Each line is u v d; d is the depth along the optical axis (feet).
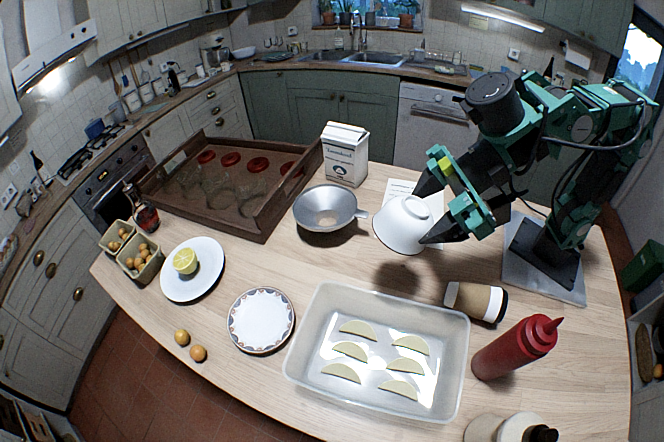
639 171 5.059
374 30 5.643
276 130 6.993
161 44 4.369
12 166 1.457
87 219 2.950
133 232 1.589
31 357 1.397
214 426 2.942
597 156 1.018
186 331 1.223
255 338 1.263
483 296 1.255
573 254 1.572
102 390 2.761
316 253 1.675
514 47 4.708
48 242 2.109
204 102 5.123
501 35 4.619
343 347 1.222
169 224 1.841
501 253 1.676
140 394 2.991
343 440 0.957
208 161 2.393
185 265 1.389
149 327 1.245
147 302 1.360
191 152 2.430
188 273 1.442
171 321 1.296
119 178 3.471
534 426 0.583
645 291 3.686
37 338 1.661
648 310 3.031
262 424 3.092
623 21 2.119
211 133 5.747
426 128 5.569
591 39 2.900
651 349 2.718
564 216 1.261
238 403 3.271
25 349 1.294
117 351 3.426
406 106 5.322
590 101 0.686
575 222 1.196
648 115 0.578
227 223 1.679
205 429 2.875
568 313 1.336
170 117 4.321
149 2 2.735
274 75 5.586
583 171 1.126
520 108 0.702
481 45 5.037
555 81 3.922
